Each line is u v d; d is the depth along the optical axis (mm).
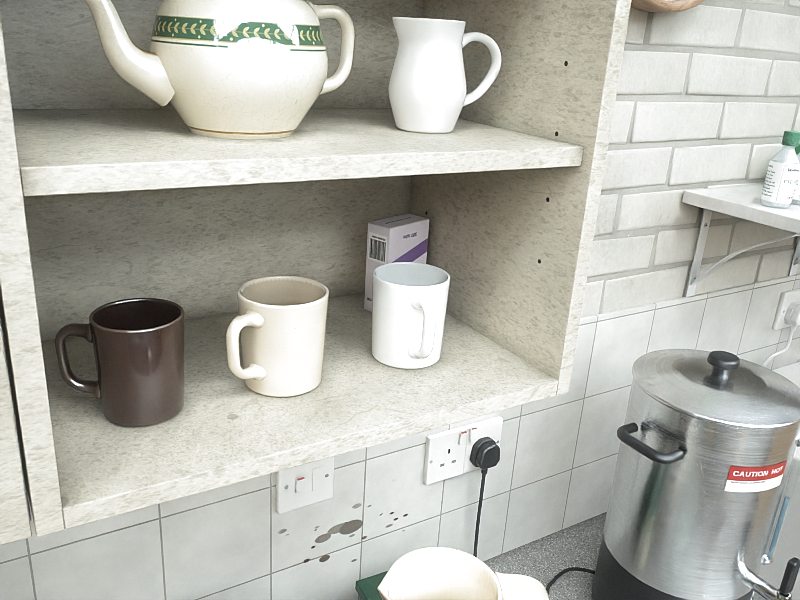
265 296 695
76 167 439
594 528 1407
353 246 902
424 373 725
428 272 765
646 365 1085
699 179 1273
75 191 443
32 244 707
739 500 984
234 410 634
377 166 550
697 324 1407
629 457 1074
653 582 1066
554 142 671
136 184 461
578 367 1257
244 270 835
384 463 1089
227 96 539
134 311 628
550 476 1320
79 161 450
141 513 899
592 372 1283
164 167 467
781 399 997
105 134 554
